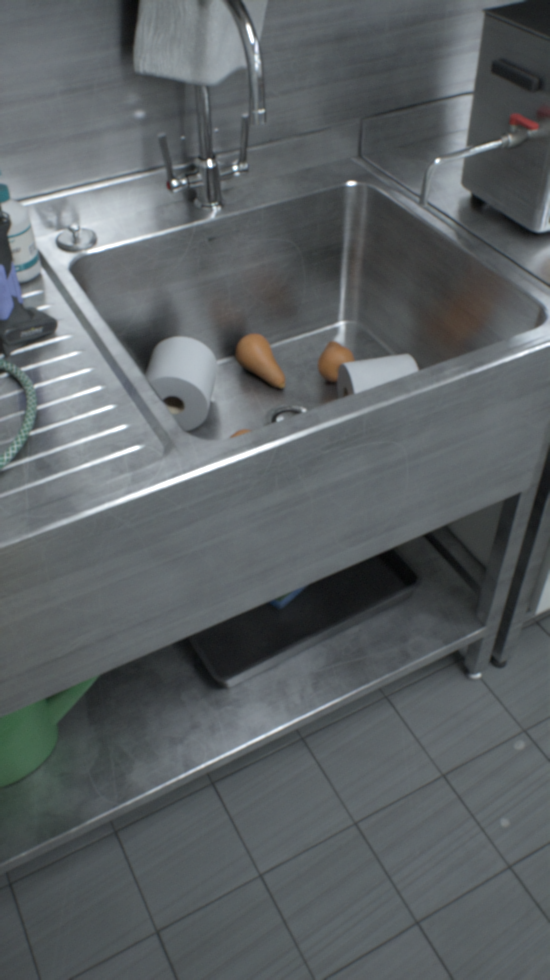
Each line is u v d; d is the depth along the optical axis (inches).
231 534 44.10
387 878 61.50
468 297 54.89
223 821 64.68
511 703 71.32
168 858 62.80
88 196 55.69
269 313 64.08
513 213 54.91
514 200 54.42
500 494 54.33
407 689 72.45
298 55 57.11
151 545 41.72
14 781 58.57
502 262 52.45
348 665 64.93
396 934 58.91
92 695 63.50
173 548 42.63
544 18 49.87
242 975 57.22
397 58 60.76
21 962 58.05
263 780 66.93
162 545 42.10
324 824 64.37
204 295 60.43
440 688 72.47
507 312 52.04
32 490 39.54
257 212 58.50
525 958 57.62
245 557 45.86
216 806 65.52
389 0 57.75
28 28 48.46
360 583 70.30
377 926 59.24
